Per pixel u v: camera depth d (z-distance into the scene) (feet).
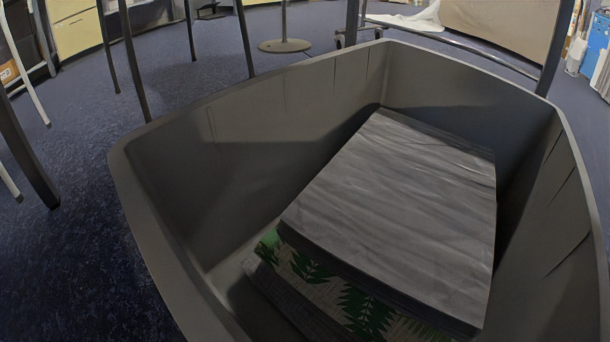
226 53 3.661
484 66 3.859
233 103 0.766
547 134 0.866
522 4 4.500
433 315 0.552
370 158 0.982
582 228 0.351
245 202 1.012
